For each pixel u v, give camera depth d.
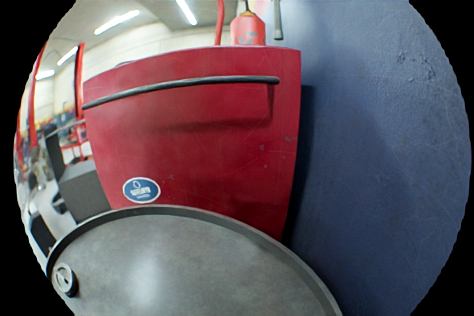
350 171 0.221
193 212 0.277
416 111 0.088
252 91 0.279
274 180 0.353
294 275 0.172
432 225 0.060
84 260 0.136
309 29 0.277
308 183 0.386
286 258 0.192
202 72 0.260
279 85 0.277
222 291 0.155
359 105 0.187
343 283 0.187
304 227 0.396
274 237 0.428
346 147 0.231
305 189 0.403
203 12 3.941
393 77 0.110
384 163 0.147
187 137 0.305
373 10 0.088
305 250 0.374
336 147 0.261
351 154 0.218
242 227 0.244
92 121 0.268
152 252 0.199
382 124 0.146
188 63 0.251
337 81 0.231
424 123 0.080
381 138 0.151
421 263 0.055
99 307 0.075
